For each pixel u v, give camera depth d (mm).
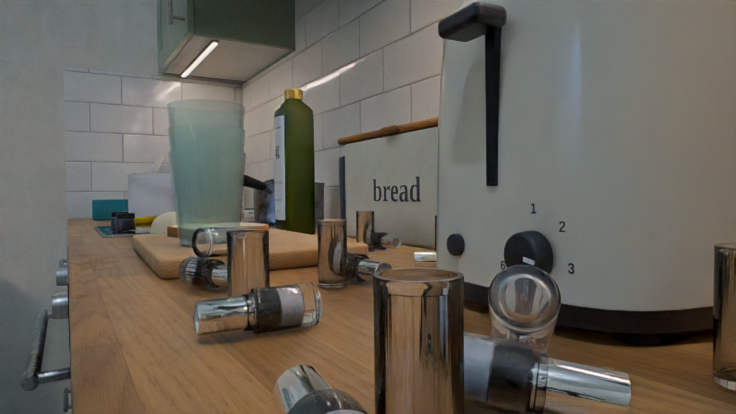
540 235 231
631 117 210
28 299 1574
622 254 211
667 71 210
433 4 925
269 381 180
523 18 247
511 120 253
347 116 1215
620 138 211
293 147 814
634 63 210
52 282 1608
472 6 239
